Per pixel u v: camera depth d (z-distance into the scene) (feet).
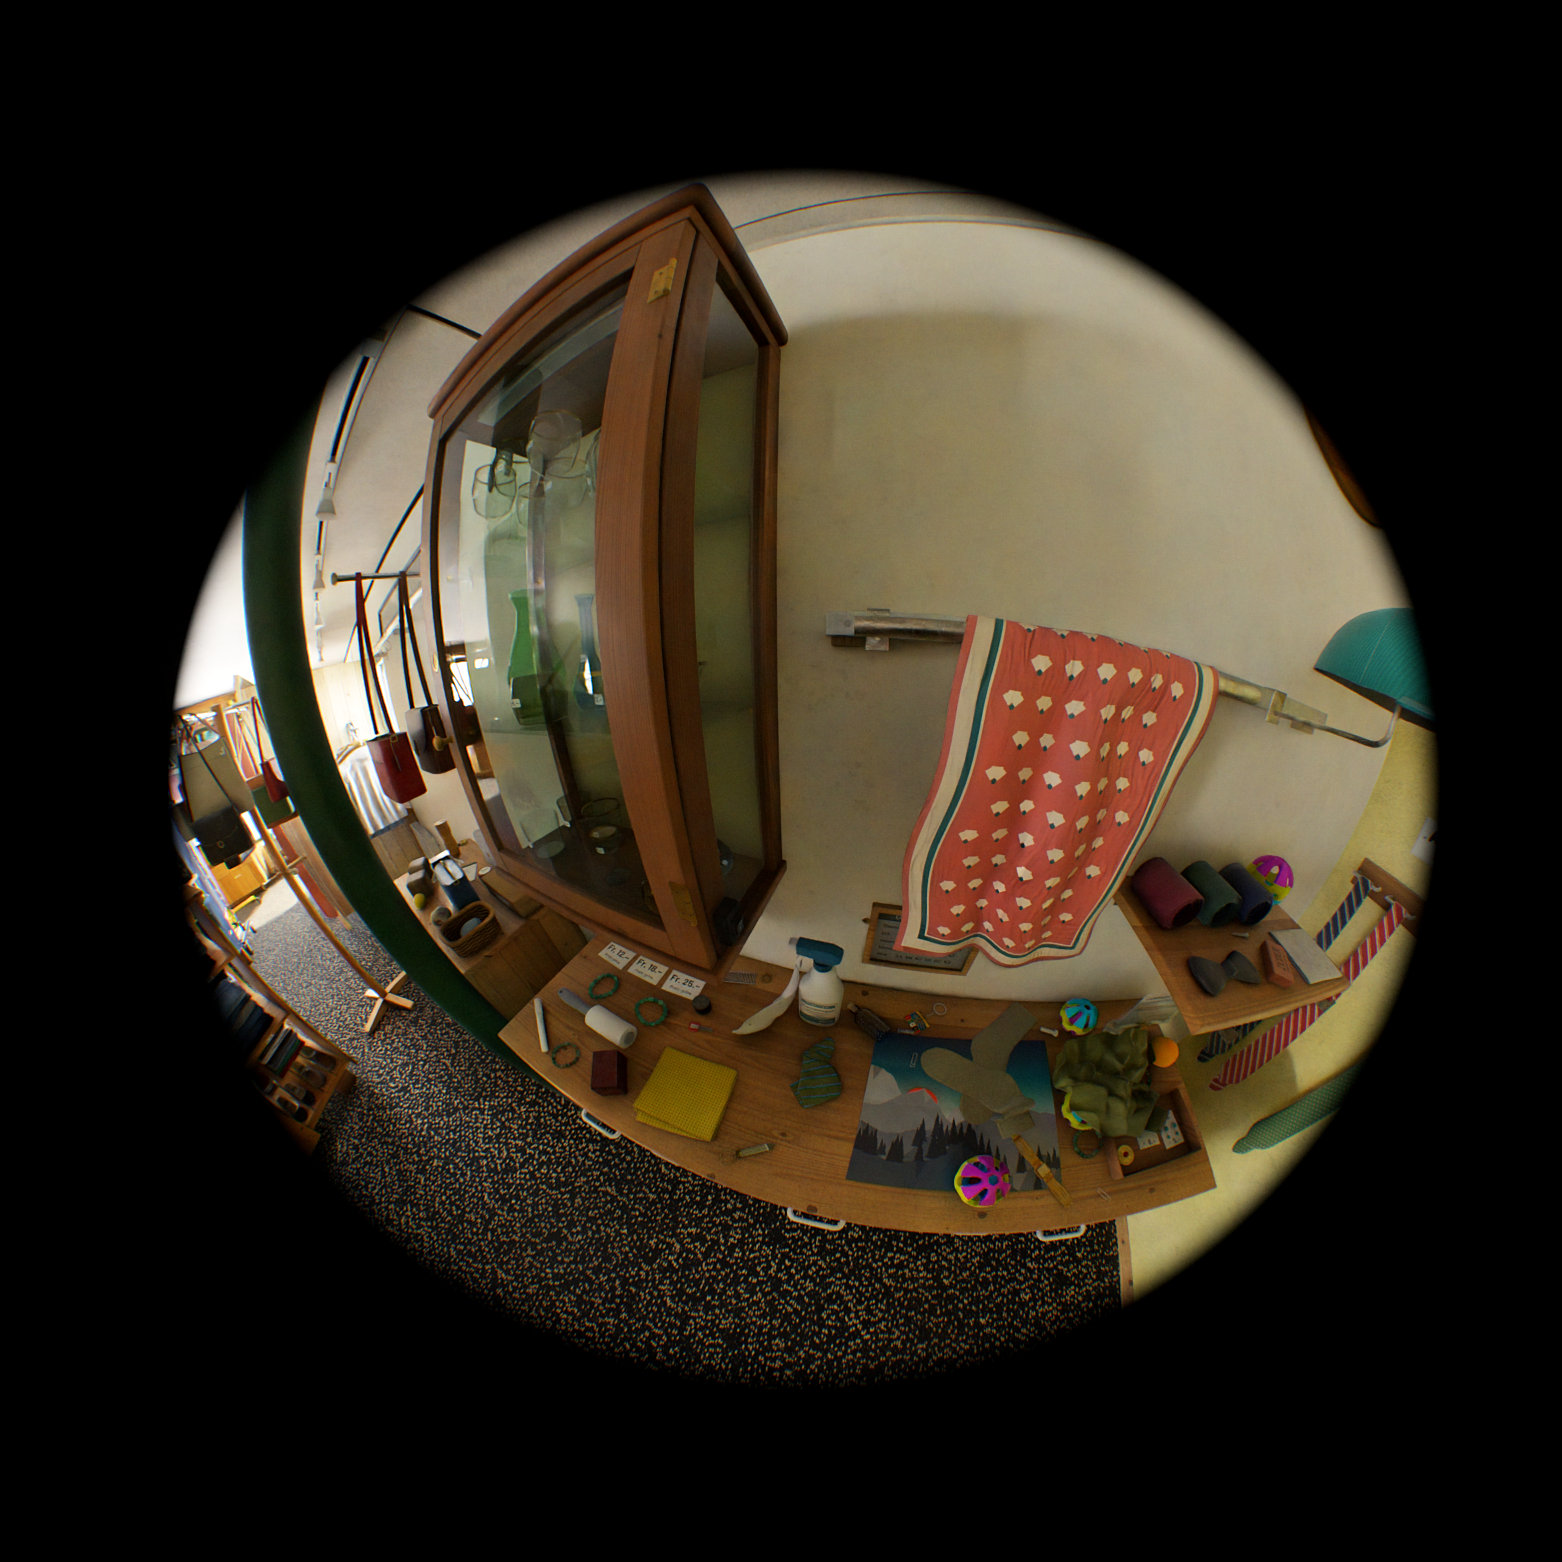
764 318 0.522
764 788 1.494
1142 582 0.779
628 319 0.260
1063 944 0.827
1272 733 0.691
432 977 1.178
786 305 0.564
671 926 1.025
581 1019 1.600
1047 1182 0.621
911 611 1.145
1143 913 0.880
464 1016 1.334
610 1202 1.413
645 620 0.610
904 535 1.026
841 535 1.089
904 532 1.021
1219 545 0.542
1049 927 0.828
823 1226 0.774
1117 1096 0.764
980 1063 1.385
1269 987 0.356
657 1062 1.434
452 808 3.681
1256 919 0.601
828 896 1.830
